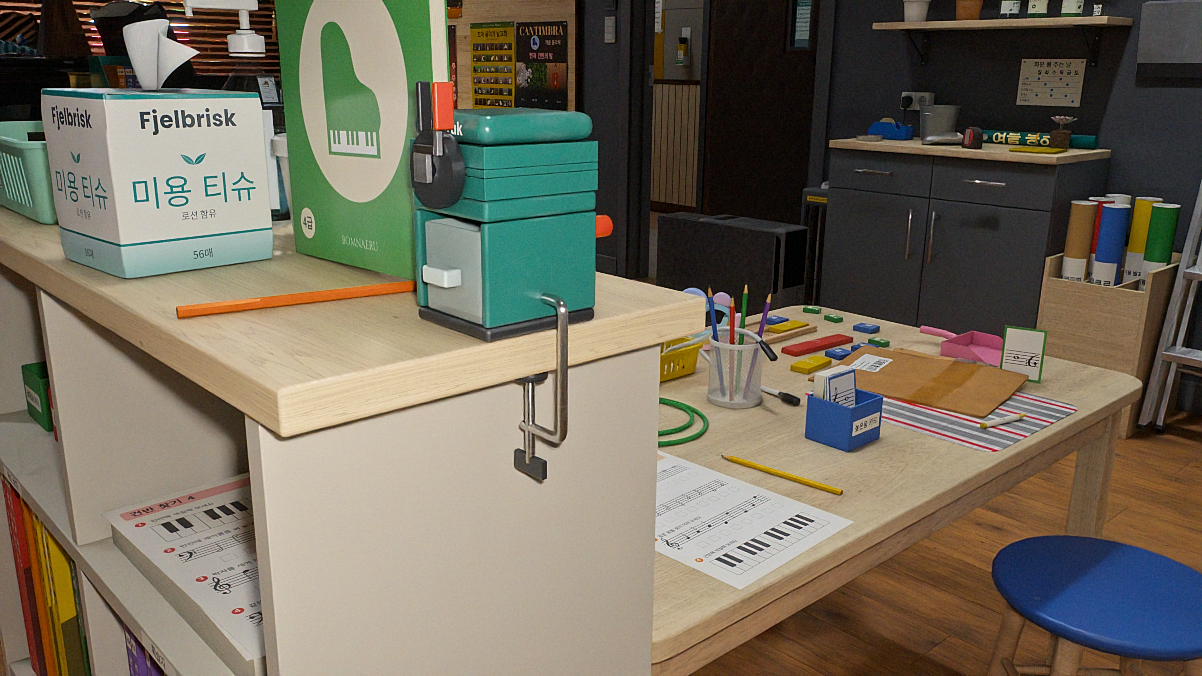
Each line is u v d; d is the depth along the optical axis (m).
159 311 0.596
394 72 0.634
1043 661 1.812
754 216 6.437
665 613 0.907
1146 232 3.035
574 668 0.702
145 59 0.720
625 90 4.736
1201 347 3.090
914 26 3.392
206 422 0.917
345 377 0.481
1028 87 3.337
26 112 2.868
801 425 1.387
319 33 0.699
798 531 1.070
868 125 3.812
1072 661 1.352
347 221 0.714
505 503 0.624
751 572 0.982
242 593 0.730
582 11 4.879
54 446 1.084
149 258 0.687
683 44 6.737
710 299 1.459
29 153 0.870
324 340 0.539
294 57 0.733
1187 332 2.908
